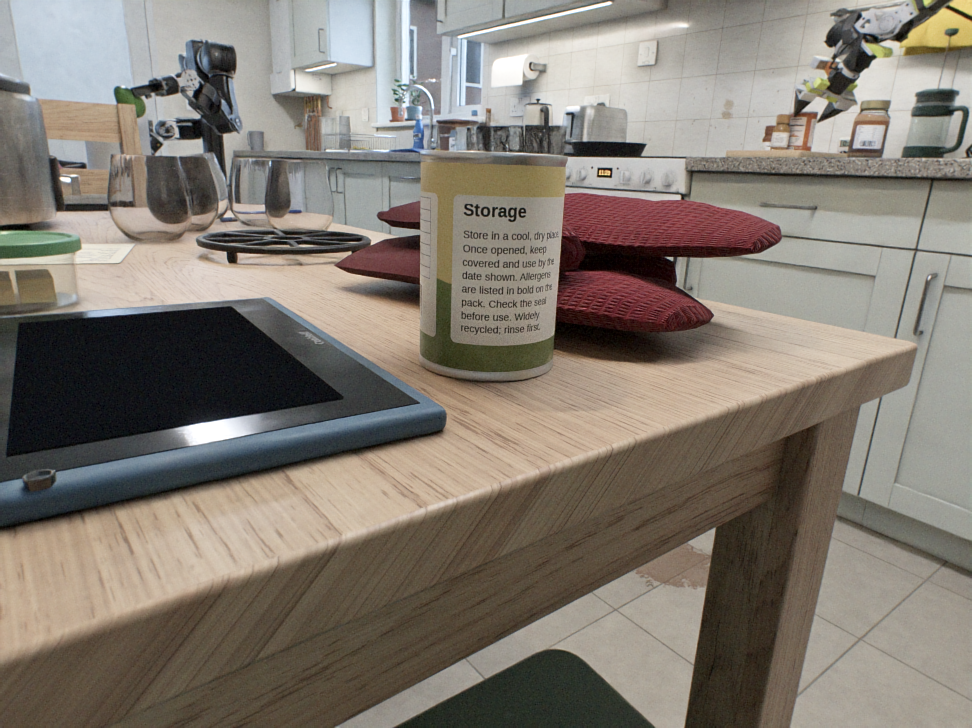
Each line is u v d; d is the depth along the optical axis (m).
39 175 0.814
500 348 0.314
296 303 0.478
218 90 2.174
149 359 0.296
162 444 0.211
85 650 0.146
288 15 4.425
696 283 1.862
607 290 0.374
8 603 0.152
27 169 0.791
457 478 0.220
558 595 0.319
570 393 0.307
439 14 3.039
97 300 0.462
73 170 1.334
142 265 0.614
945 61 1.789
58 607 0.151
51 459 0.198
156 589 0.158
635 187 1.958
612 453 0.249
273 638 0.175
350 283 0.564
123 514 0.191
